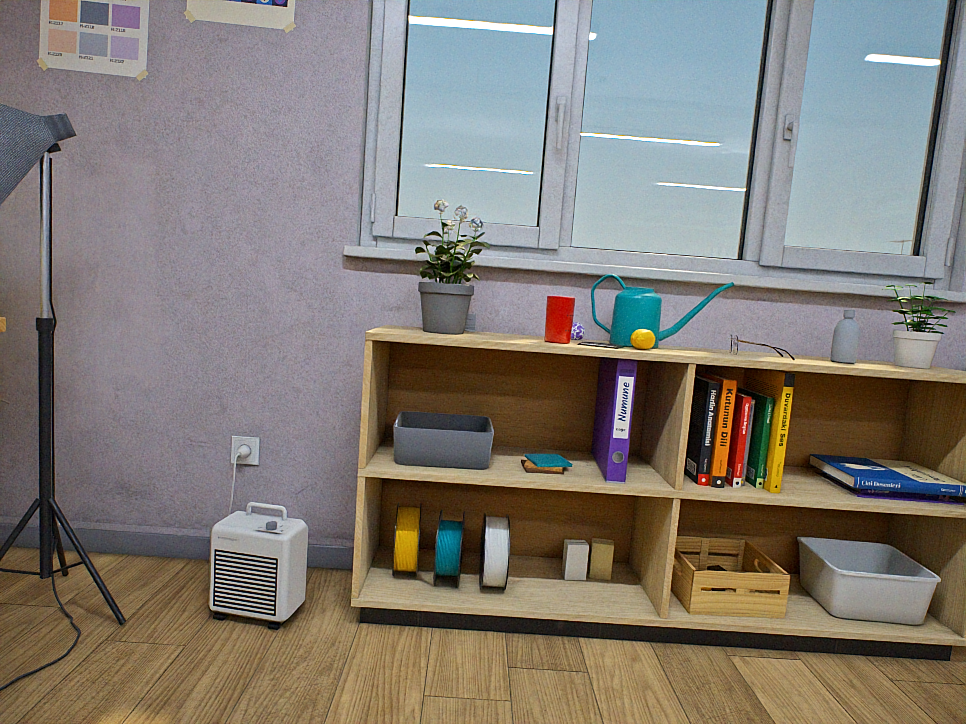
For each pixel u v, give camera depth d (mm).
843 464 1728
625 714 1327
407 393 1850
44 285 1444
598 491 1544
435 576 1643
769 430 1605
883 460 1816
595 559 1787
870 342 1856
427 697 1335
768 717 1352
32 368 1843
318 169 1786
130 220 1798
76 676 1318
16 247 1803
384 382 1770
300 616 1620
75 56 1745
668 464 1610
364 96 1778
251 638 1505
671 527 1560
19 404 1855
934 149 1852
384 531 1897
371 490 1668
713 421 1591
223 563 1547
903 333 1658
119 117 1765
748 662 1561
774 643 1625
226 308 1828
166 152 1777
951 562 1657
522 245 1838
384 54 1774
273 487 1890
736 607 1623
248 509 1622
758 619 1621
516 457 1752
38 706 1220
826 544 1851
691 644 1625
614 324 1675
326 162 1784
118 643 1445
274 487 1890
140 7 1732
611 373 1616
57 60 1745
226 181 1788
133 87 1756
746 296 1837
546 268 1779
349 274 1820
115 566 1815
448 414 1789
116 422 1863
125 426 1865
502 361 1842
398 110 1792
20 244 1802
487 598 1626
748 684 1469
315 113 1769
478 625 1612
